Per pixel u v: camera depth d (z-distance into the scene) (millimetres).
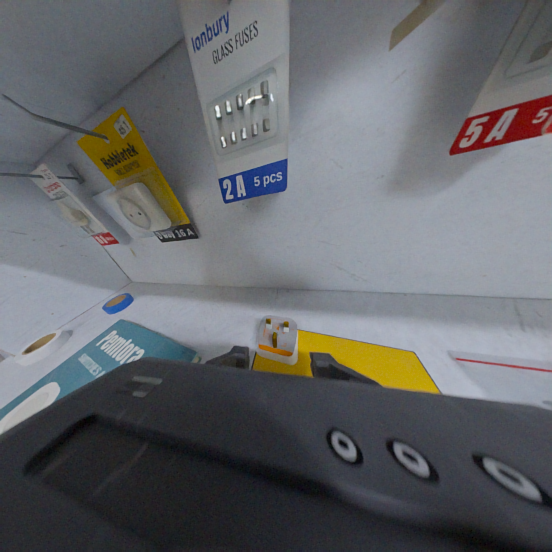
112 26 105
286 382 59
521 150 108
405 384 118
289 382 59
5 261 242
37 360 229
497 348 129
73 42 109
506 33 86
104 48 117
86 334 265
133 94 159
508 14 83
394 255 177
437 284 183
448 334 146
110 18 101
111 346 203
